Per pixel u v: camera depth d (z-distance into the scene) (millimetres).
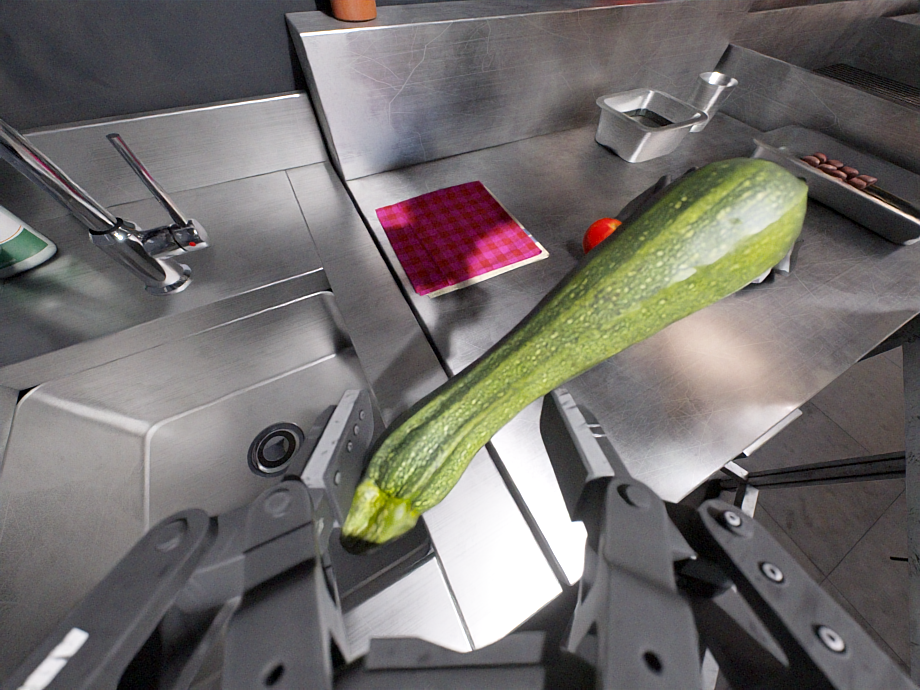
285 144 484
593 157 575
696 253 76
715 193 76
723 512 62
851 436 1224
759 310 384
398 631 211
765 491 1100
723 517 61
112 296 355
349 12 367
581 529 248
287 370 523
